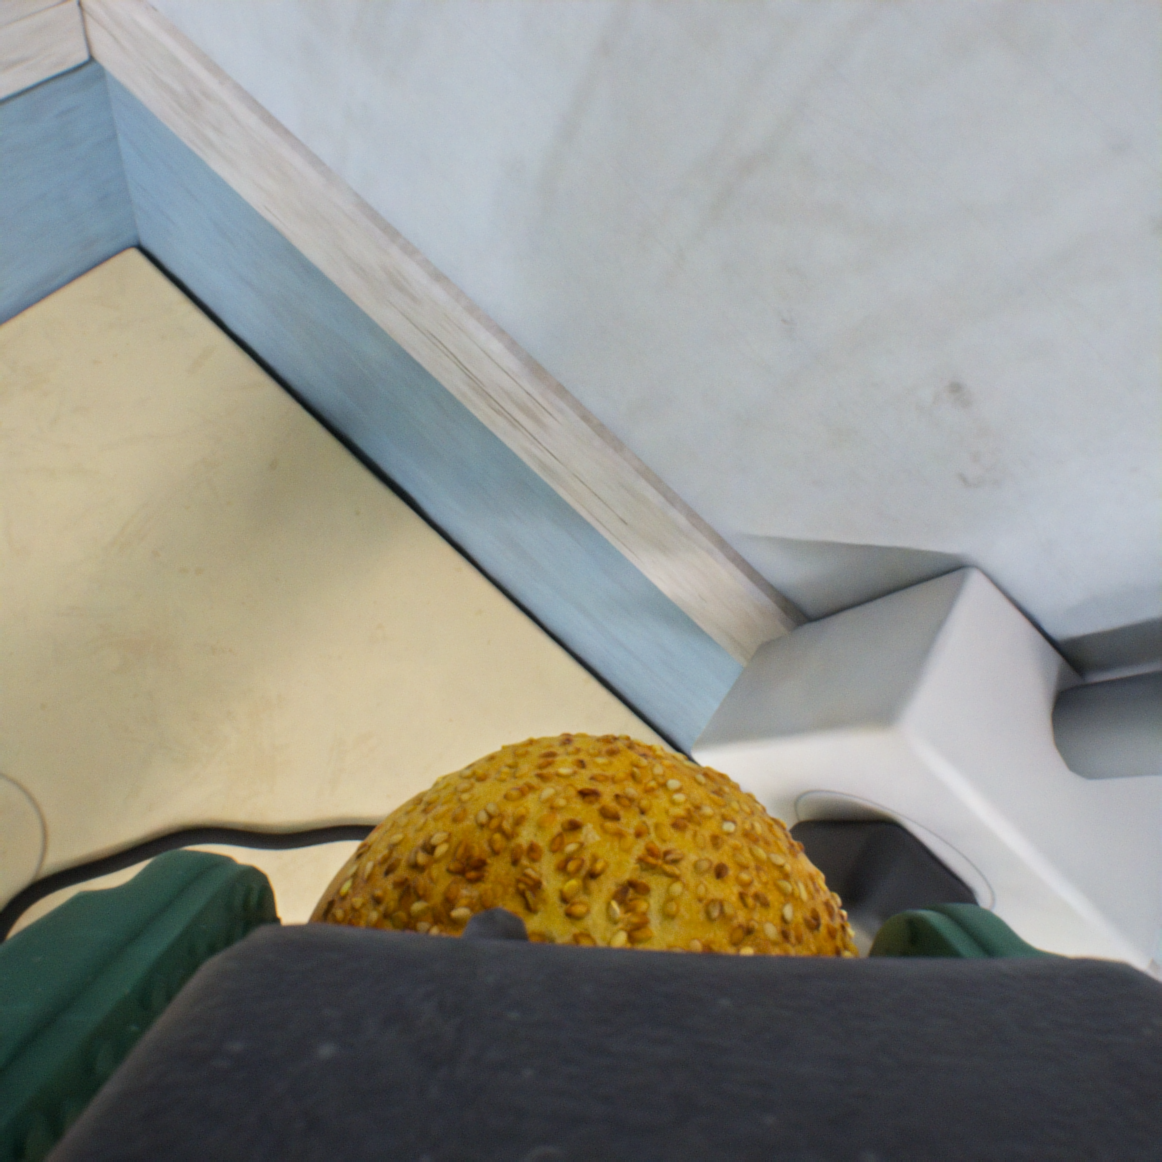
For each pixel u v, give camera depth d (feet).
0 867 0.743
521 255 0.591
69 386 0.925
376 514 1.034
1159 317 0.345
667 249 0.502
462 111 0.521
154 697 0.858
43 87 0.721
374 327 0.806
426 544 1.048
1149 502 0.414
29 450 0.883
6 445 0.874
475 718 0.999
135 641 0.868
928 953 0.264
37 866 0.758
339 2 0.512
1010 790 0.463
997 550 0.509
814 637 0.643
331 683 0.943
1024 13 0.294
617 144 0.466
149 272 1.011
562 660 1.072
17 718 0.794
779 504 0.614
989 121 0.333
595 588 0.922
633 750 0.302
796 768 0.564
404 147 0.582
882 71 0.346
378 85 0.550
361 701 0.950
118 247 1.009
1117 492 0.423
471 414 0.811
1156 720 0.428
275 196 0.704
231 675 0.900
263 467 0.993
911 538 0.551
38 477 0.878
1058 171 0.330
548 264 0.580
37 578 0.845
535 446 0.738
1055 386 0.404
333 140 0.626
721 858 0.263
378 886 0.258
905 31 0.327
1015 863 0.469
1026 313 0.386
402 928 0.243
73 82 0.747
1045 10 0.288
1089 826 0.481
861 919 0.483
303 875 0.861
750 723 0.614
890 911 0.484
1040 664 0.509
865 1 0.328
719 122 0.415
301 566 0.973
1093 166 0.319
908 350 0.446
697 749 0.667
